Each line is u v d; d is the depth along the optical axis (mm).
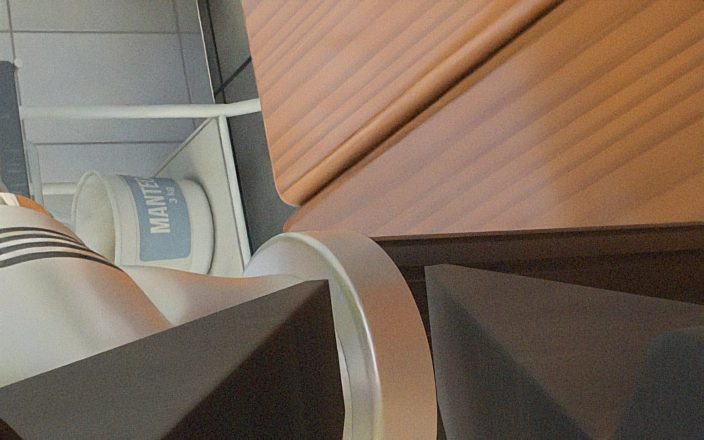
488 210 339
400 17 367
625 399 63
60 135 2585
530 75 324
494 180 337
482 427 90
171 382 79
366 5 380
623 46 298
